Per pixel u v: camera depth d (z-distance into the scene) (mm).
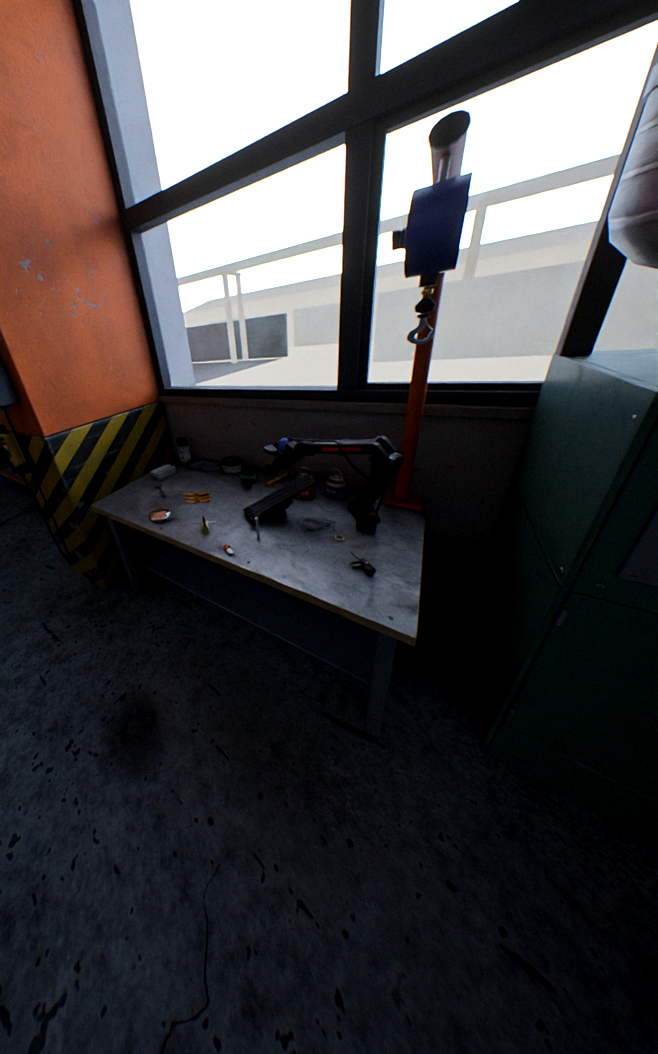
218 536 1084
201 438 1802
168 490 1463
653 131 465
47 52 1119
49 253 1216
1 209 1068
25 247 1144
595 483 534
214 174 1136
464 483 1107
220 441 1723
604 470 515
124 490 1514
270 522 1130
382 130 857
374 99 826
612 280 665
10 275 1117
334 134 902
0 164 1049
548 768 777
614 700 622
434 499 1191
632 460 466
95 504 1409
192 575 1565
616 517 504
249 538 1055
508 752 826
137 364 1655
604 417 539
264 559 950
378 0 755
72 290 1311
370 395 1151
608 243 648
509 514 954
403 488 1128
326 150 976
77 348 1364
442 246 471
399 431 1159
